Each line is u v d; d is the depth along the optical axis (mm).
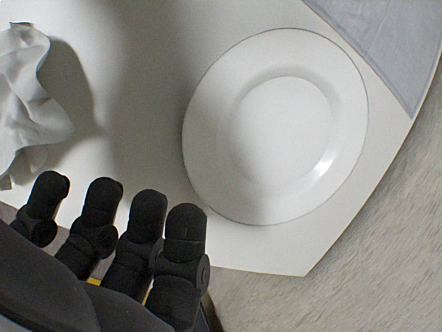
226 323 484
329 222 300
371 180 286
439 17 194
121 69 162
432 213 211
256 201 228
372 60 206
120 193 114
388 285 228
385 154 272
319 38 167
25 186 178
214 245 264
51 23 129
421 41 207
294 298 357
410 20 191
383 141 261
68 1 125
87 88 161
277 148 220
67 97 159
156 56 164
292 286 373
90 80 159
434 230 200
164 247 95
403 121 256
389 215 269
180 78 176
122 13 143
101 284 88
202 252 95
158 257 94
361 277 269
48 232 91
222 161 202
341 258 313
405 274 213
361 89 198
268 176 232
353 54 199
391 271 233
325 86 197
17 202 182
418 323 161
